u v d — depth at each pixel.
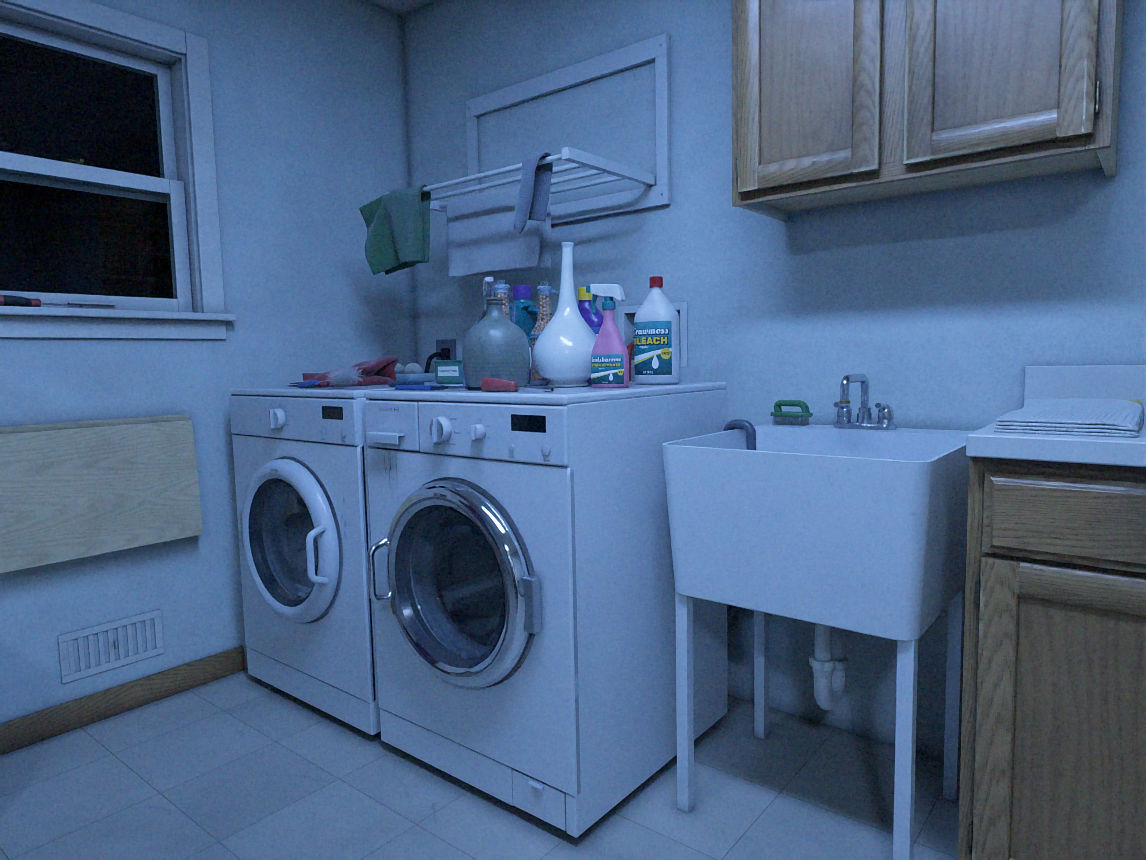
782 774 1.850
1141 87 1.545
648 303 1.915
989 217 1.738
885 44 1.566
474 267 2.486
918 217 1.834
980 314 1.767
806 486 1.423
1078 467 1.160
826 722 2.095
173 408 2.340
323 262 2.732
